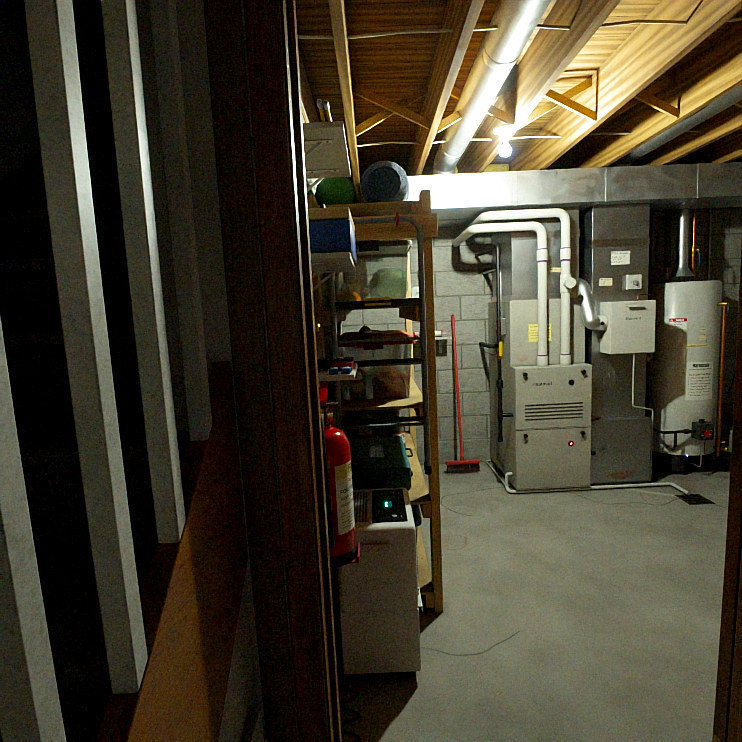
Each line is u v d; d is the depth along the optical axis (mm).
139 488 800
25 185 1596
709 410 3446
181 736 556
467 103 2168
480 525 2893
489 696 1614
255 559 882
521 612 2052
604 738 1431
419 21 1803
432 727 1504
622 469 3364
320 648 898
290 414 836
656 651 1777
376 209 1934
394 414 2868
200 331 694
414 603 1652
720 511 2903
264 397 843
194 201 803
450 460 4082
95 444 437
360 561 1630
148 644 502
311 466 863
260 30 755
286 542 864
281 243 799
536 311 3282
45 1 388
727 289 3896
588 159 3235
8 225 1502
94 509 445
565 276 3170
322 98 2424
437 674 1726
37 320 1282
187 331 683
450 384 3997
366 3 1681
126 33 512
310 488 860
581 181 3066
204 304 826
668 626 1910
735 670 1040
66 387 1042
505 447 3558
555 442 3283
